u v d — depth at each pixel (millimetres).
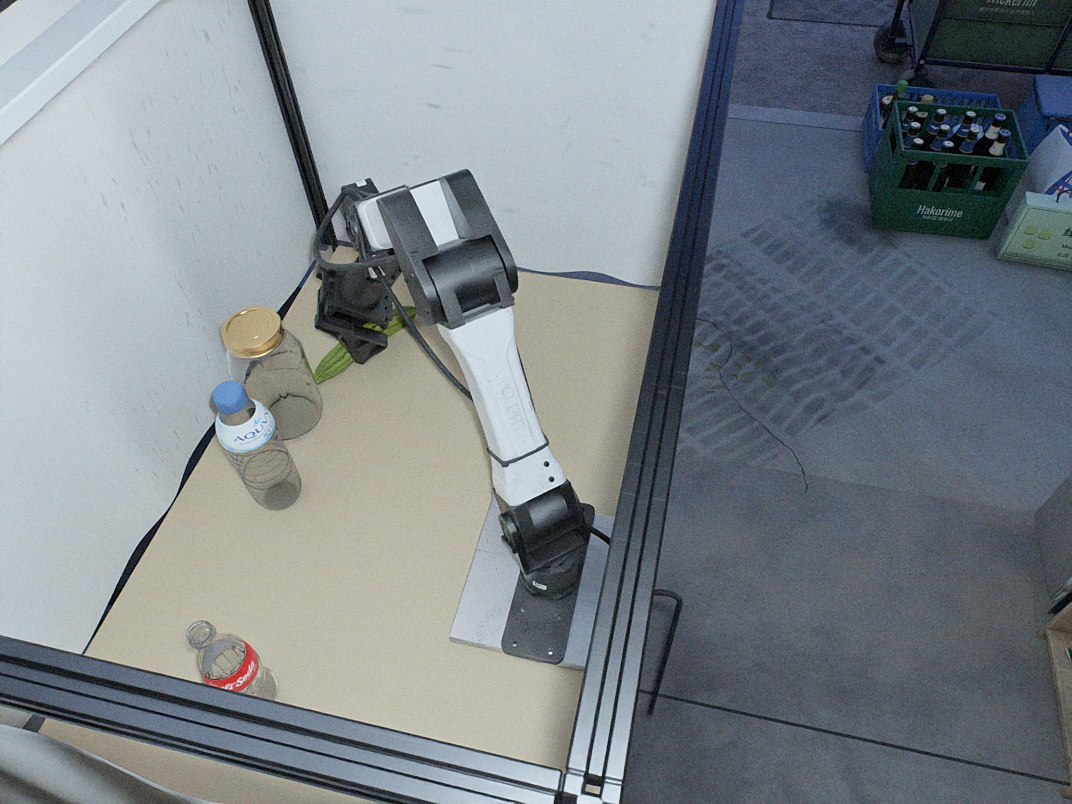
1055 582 1823
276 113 1115
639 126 1040
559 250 1232
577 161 1106
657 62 967
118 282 872
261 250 1150
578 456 1047
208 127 985
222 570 956
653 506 322
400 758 269
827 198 2766
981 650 1768
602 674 280
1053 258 2498
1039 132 2650
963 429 2145
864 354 2318
